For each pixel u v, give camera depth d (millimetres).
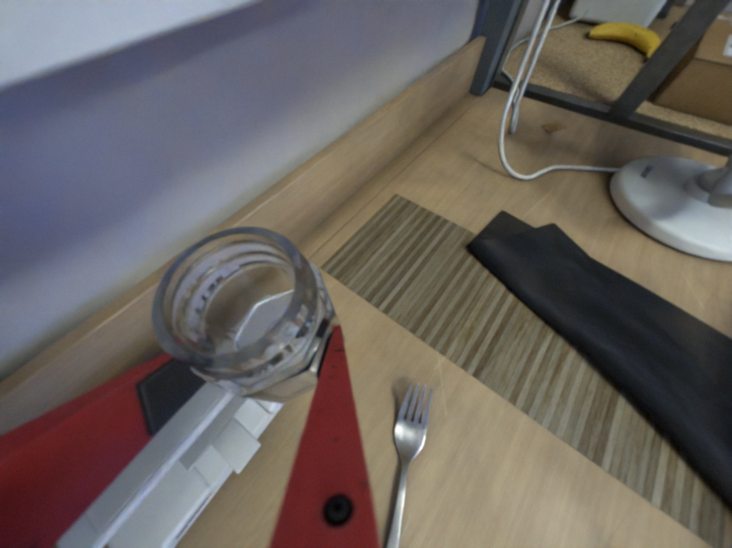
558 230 346
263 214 267
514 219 358
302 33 234
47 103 143
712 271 310
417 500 209
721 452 214
